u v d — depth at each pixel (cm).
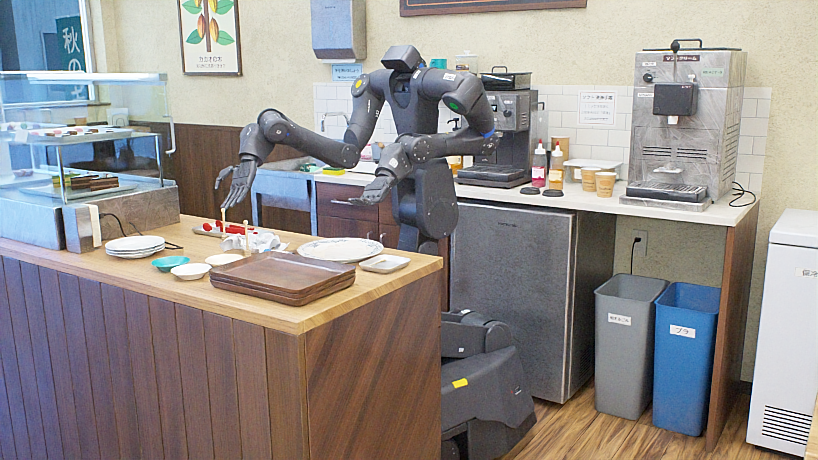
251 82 436.1
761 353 254.1
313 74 407.6
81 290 191.5
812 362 245.3
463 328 254.8
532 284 288.7
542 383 295.3
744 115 286.0
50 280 199.6
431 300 192.9
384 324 174.9
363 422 172.4
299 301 155.4
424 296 189.5
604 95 315.6
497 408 249.8
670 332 268.8
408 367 187.0
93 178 232.0
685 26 292.7
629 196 264.1
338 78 397.4
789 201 284.1
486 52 344.8
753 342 302.5
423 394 195.5
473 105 219.0
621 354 282.2
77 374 201.6
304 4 401.1
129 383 187.4
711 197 261.9
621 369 283.7
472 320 271.2
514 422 257.6
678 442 269.9
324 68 402.3
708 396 276.6
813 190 278.6
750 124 285.4
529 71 334.5
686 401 271.7
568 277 279.5
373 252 193.5
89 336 193.9
